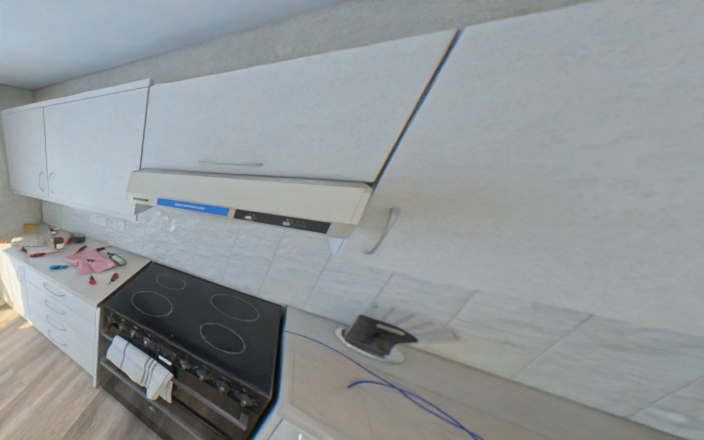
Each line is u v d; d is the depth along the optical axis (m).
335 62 0.555
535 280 0.469
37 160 1.471
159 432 1.090
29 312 1.697
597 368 0.602
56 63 1.176
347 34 0.710
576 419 0.599
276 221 0.622
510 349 0.681
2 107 1.595
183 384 0.841
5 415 1.236
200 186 0.743
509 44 0.417
